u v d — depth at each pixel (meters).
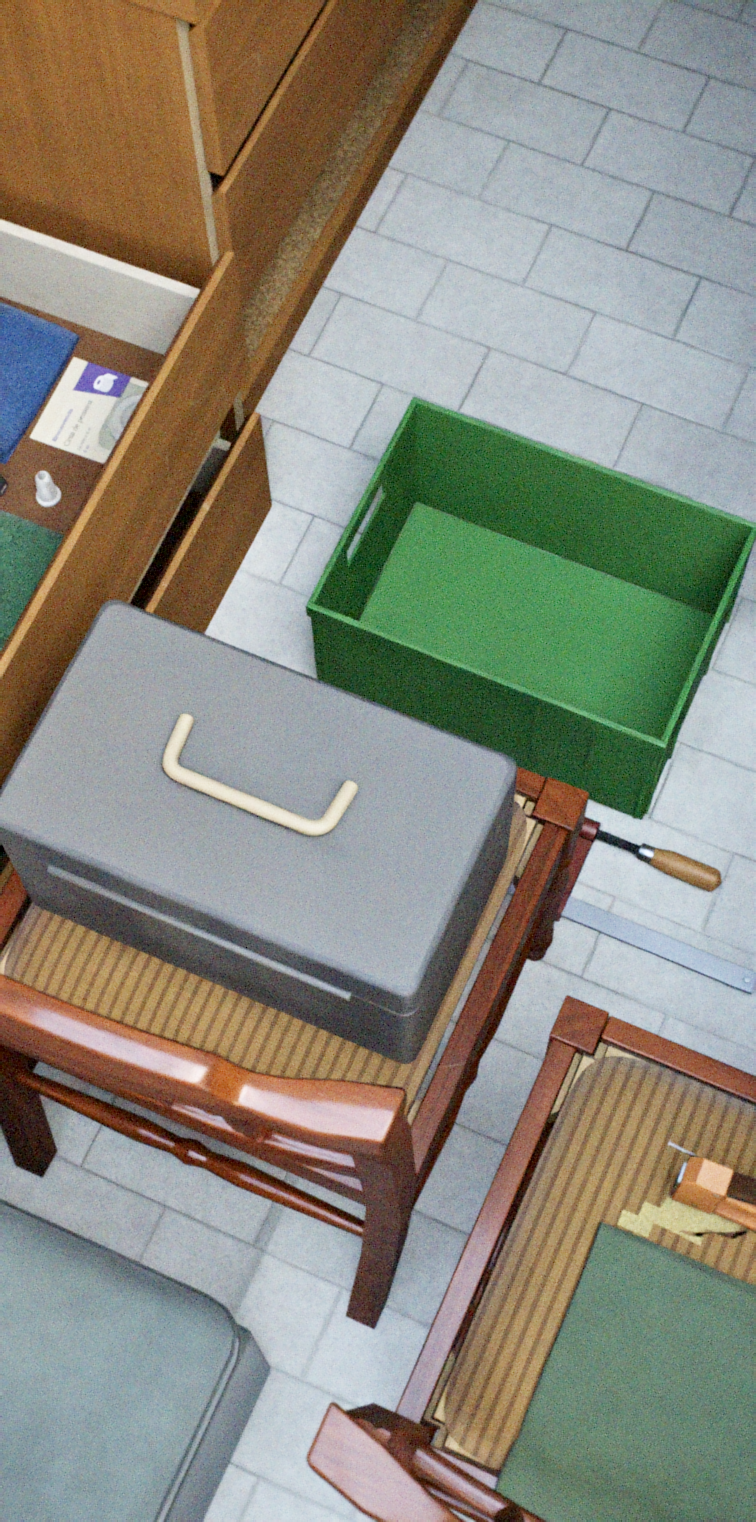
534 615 2.349
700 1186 1.563
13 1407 1.640
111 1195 2.110
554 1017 2.176
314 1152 1.575
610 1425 1.571
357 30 2.194
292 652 2.347
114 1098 2.149
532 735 2.174
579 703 2.305
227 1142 1.740
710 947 2.203
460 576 2.370
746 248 2.553
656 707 2.302
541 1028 2.171
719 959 2.184
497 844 1.637
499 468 2.263
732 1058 2.156
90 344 2.151
